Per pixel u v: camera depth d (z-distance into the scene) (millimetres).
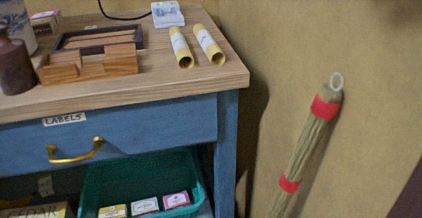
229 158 643
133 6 804
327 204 421
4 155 486
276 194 448
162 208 918
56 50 544
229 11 764
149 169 1052
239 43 721
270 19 517
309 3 384
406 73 244
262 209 752
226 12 794
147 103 492
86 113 476
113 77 486
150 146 551
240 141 864
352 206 359
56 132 484
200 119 539
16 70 430
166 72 497
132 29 648
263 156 675
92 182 947
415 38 226
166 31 656
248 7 618
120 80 478
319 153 422
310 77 413
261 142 673
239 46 725
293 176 408
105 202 940
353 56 315
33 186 995
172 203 890
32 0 726
